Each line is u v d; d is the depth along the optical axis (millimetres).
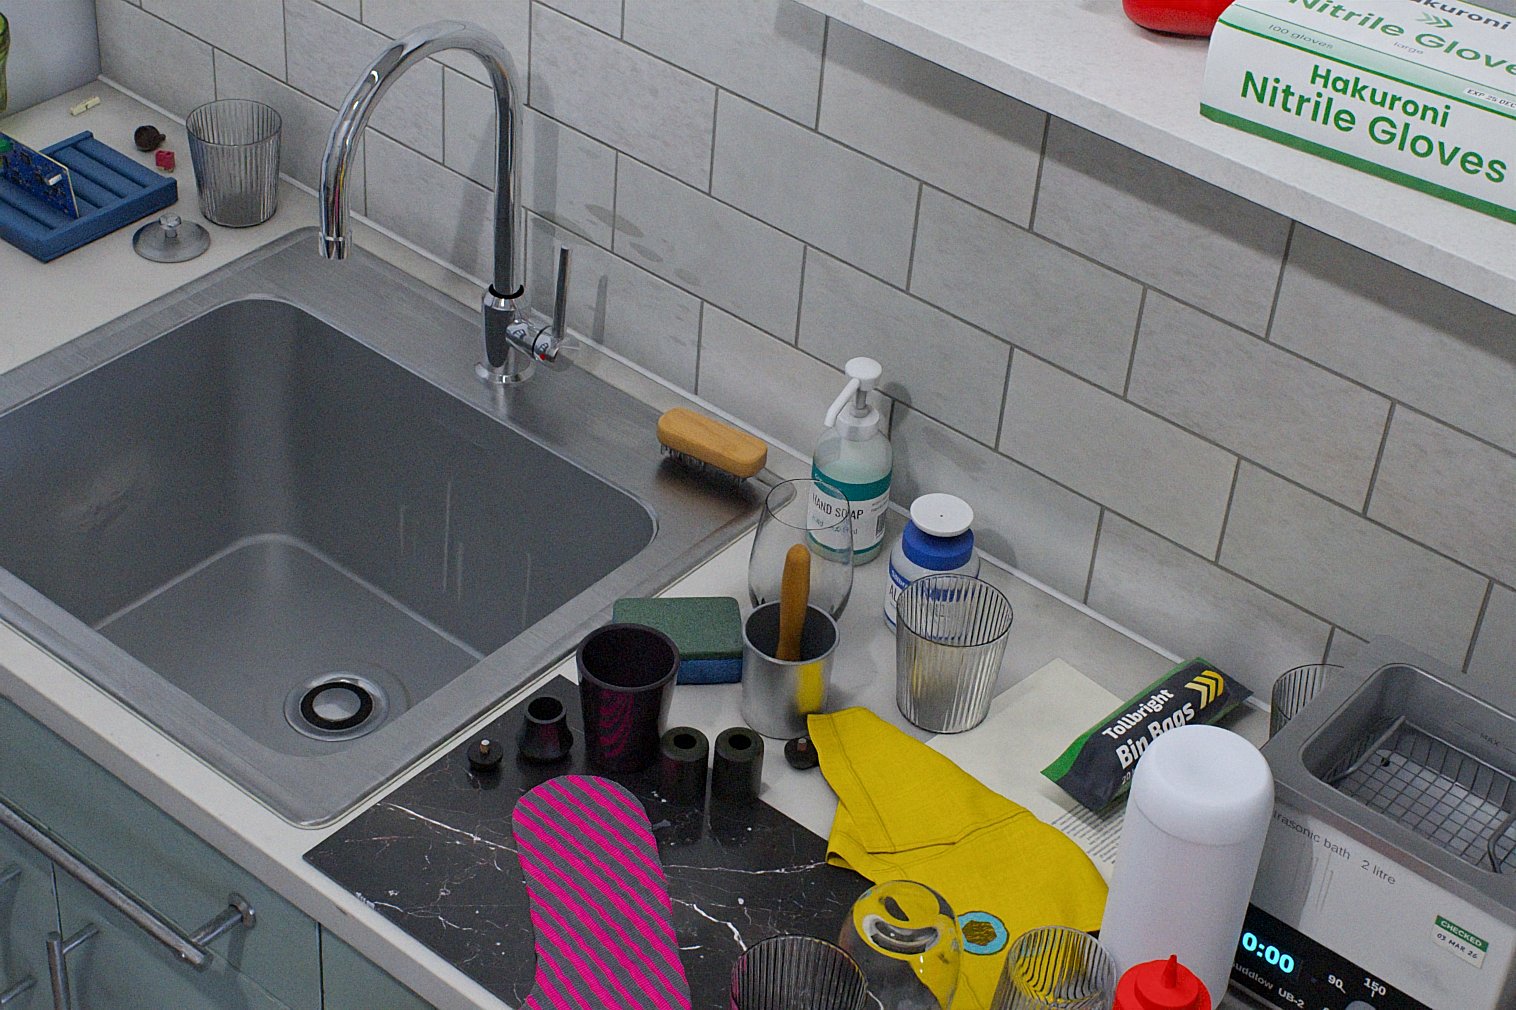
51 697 1895
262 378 2364
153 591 2376
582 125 2188
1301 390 1834
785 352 2151
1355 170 1547
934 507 1982
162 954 2007
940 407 2066
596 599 2024
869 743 1909
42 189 2373
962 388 2041
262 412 2383
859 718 1921
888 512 2143
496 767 1866
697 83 2081
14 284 2310
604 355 2292
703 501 2132
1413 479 1807
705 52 2060
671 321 2224
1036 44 1645
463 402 2223
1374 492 1832
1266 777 1578
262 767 1850
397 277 2359
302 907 1790
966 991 1728
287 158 2470
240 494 2419
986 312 1991
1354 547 1865
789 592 1860
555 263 2289
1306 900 1665
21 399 2173
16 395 2176
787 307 2127
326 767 1855
